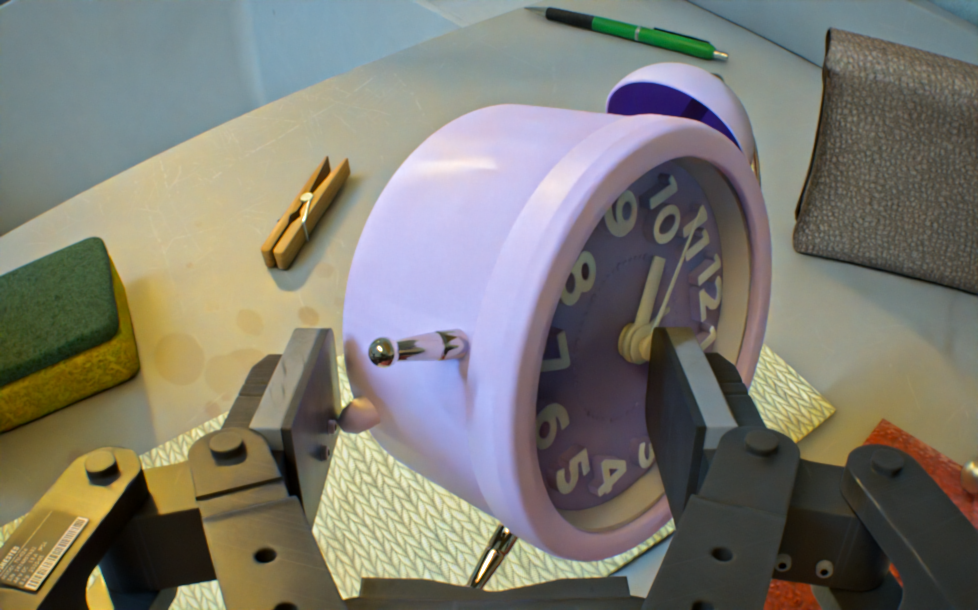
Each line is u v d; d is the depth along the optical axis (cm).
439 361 13.3
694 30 49.5
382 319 14.3
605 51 47.5
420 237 13.9
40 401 28.8
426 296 13.5
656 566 24.7
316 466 13.4
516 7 61.3
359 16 72.3
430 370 13.5
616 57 46.9
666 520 17.1
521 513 13.3
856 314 31.8
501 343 12.2
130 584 10.6
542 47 48.0
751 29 49.3
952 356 30.0
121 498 9.9
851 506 10.4
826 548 10.7
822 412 28.1
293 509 9.0
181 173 40.5
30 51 81.5
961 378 29.1
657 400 14.7
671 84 16.1
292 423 11.8
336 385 15.3
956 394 28.6
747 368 18.1
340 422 15.2
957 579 8.3
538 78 45.3
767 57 47.0
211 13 94.8
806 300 32.4
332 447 14.8
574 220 12.2
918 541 9.0
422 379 13.7
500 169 13.7
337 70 81.7
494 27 50.2
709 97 16.0
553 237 12.1
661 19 50.7
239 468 10.6
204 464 10.6
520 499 13.1
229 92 103.1
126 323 31.1
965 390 28.7
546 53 47.4
